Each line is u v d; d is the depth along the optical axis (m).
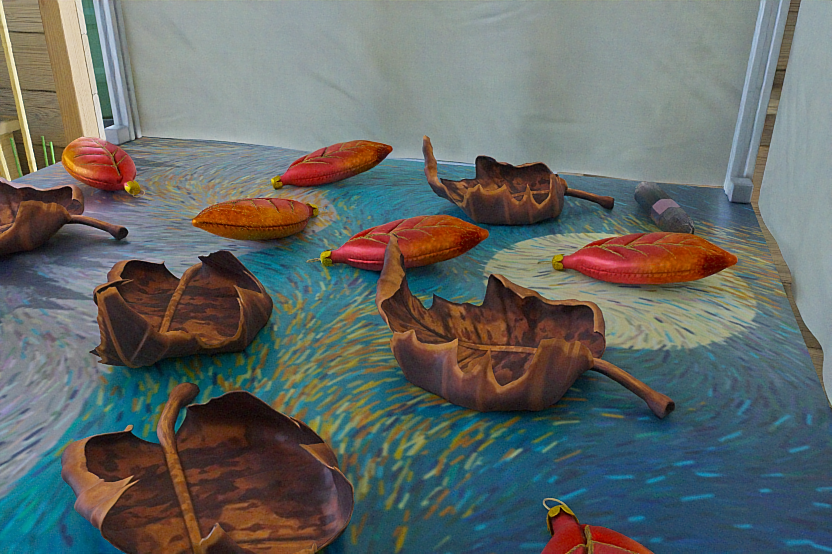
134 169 0.674
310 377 0.389
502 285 0.428
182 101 0.813
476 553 0.279
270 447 0.329
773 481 0.317
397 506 0.302
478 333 0.420
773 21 0.602
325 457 0.290
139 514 0.278
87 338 0.424
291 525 0.290
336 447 0.336
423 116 0.746
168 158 0.759
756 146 0.641
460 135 0.743
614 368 0.375
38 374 0.389
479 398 0.350
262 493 0.302
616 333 0.434
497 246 0.553
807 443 0.341
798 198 0.516
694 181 0.693
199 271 0.476
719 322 0.447
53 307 0.458
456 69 0.717
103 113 2.687
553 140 0.715
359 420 0.355
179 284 0.464
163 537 0.272
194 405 0.317
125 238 0.561
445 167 0.738
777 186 0.576
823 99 0.483
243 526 0.286
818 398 0.375
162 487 0.298
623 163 0.703
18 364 0.398
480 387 0.350
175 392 0.359
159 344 0.360
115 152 0.682
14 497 0.305
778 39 0.603
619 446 0.338
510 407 0.351
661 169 0.693
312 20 0.726
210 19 0.767
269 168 0.730
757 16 0.624
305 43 0.739
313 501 0.302
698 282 0.498
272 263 0.521
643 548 0.253
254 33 0.757
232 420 0.331
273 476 0.310
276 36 0.749
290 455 0.324
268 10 0.741
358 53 0.727
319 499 0.302
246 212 0.523
